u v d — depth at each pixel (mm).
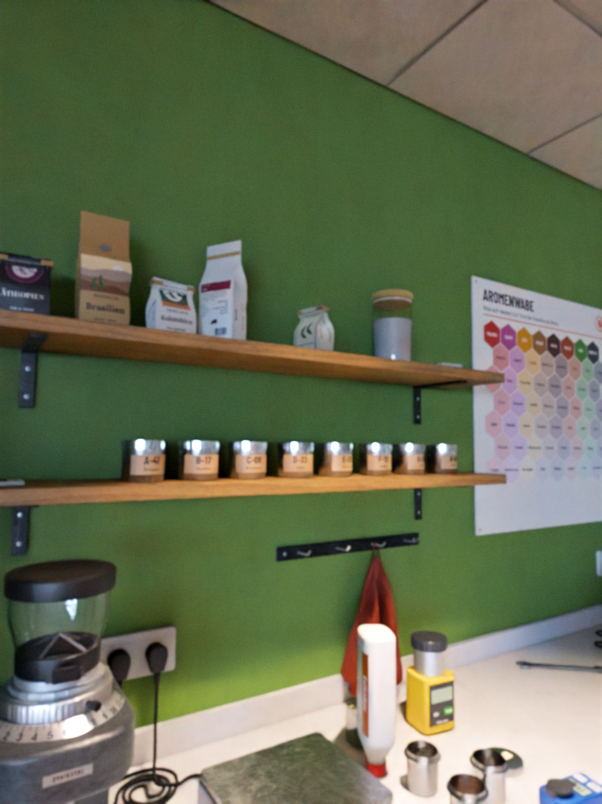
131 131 1094
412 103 1540
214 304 1050
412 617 1420
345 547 1308
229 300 1035
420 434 1477
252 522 1186
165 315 977
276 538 1216
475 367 1605
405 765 1015
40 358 978
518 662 1495
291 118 1310
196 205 1161
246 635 1162
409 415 1459
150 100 1120
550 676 1420
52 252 1000
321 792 818
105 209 1057
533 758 1042
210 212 1178
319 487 1048
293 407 1262
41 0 1017
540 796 902
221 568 1141
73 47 1043
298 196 1306
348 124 1406
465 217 1633
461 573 1529
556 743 1096
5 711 640
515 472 1675
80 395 1011
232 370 1183
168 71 1145
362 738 978
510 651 1593
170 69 1148
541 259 1832
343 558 1312
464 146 1651
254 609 1176
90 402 1019
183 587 1094
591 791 902
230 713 1110
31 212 985
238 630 1153
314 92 1352
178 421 1110
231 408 1176
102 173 1058
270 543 1207
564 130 1672
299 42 1318
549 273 1852
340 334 1349
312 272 1315
